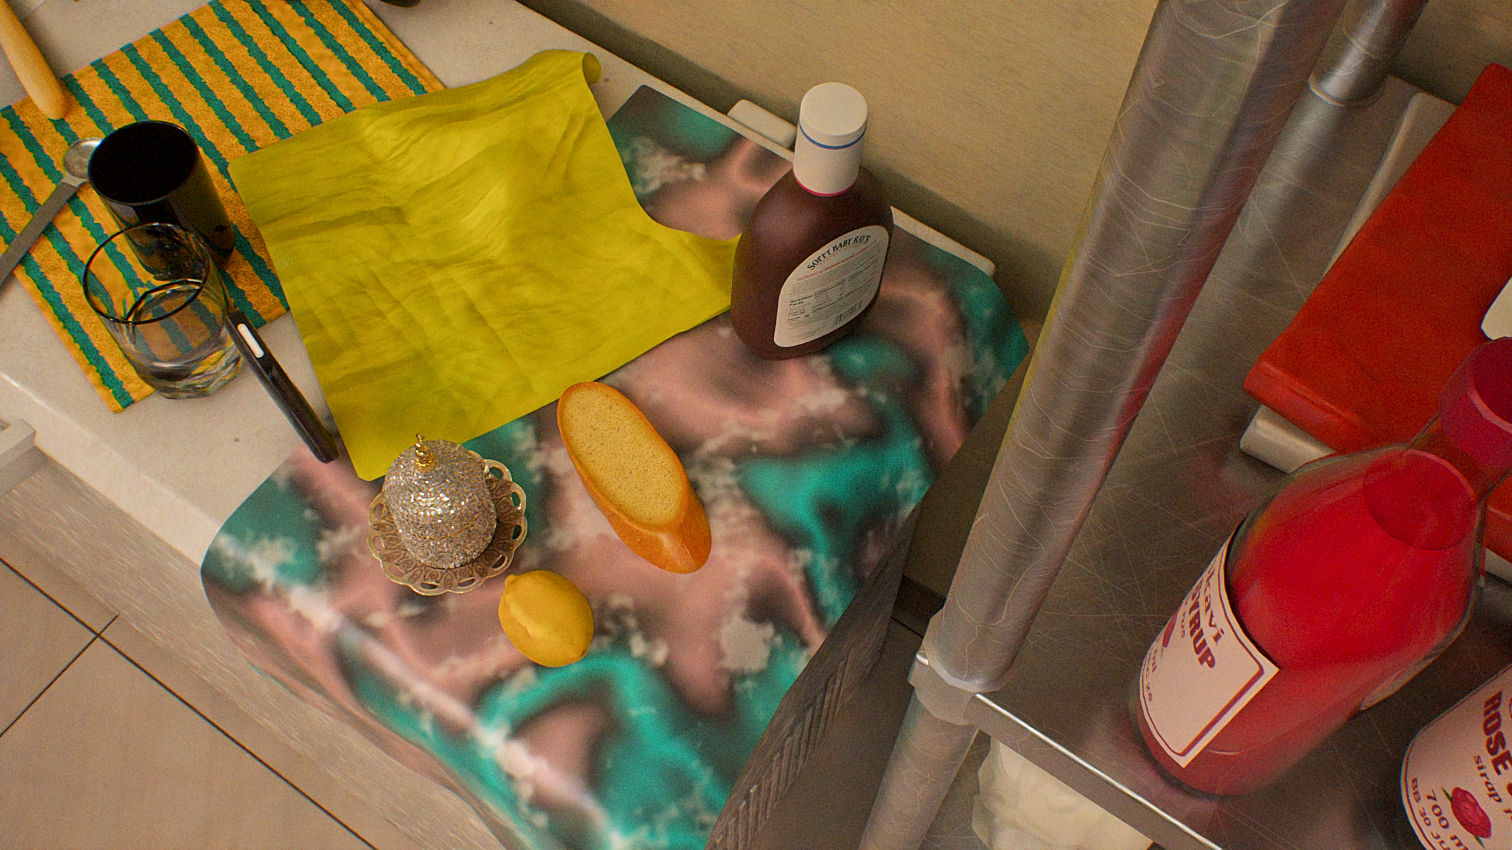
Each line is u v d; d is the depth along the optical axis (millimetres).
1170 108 333
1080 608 677
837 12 1113
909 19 1072
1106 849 923
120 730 1791
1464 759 556
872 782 1770
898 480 1050
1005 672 660
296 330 1067
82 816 1740
